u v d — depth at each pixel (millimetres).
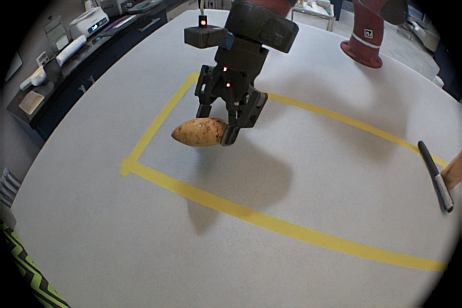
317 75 641
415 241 344
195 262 362
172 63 687
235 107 329
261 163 470
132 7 967
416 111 574
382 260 336
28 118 533
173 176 457
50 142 523
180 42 773
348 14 3362
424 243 335
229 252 372
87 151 498
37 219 384
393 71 705
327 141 499
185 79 631
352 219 393
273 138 505
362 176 445
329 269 343
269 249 373
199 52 718
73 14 840
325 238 377
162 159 480
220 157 480
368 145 492
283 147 491
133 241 379
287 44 281
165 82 629
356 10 585
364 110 560
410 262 319
